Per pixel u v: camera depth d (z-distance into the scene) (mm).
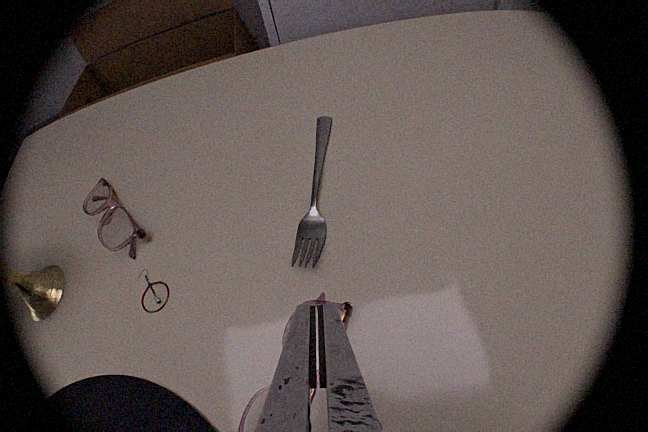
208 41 1004
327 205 280
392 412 191
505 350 197
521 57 349
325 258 254
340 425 58
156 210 312
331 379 71
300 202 287
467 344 204
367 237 258
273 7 465
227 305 247
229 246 275
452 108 318
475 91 326
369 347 214
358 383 69
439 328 213
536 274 218
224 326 239
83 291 276
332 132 326
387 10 500
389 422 188
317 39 430
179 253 280
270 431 56
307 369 74
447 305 220
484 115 306
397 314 223
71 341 251
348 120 332
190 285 261
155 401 210
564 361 184
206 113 380
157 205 315
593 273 209
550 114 294
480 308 214
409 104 330
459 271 231
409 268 238
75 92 883
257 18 996
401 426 186
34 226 338
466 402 186
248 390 212
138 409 208
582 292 204
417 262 240
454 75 345
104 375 228
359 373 72
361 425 57
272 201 293
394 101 336
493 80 332
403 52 382
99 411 210
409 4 493
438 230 250
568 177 254
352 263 248
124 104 434
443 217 255
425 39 392
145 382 219
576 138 274
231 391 213
